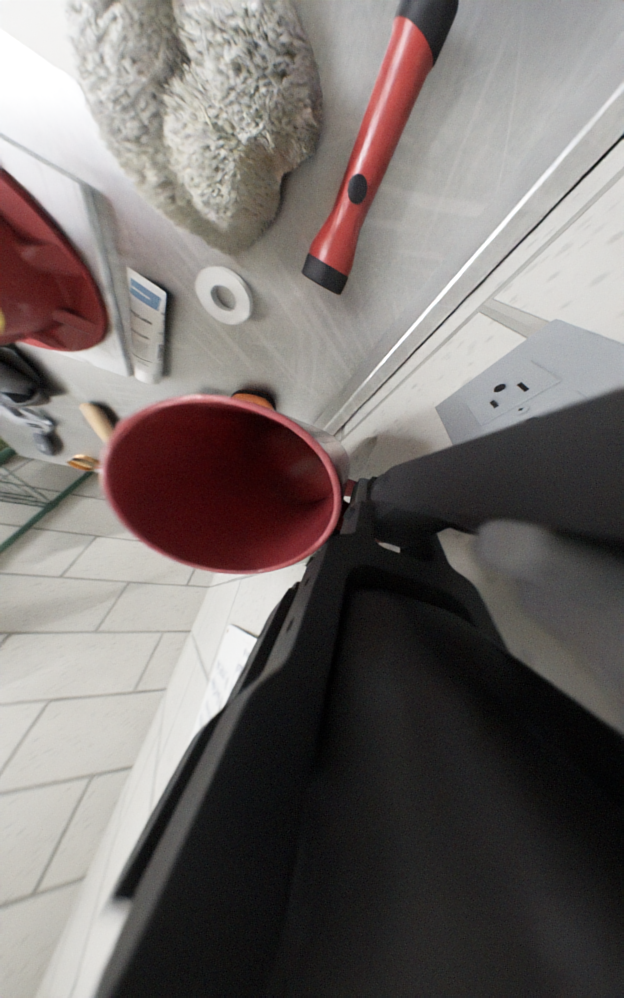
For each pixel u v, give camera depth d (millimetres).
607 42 132
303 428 64
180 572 985
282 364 320
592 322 98
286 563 79
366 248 213
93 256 217
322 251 192
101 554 897
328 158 170
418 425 175
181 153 141
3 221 190
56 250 206
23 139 169
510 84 144
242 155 138
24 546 812
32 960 474
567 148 128
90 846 567
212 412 81
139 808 395
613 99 115
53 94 153
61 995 319
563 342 100
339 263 198
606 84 122
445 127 158
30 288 213
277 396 371
